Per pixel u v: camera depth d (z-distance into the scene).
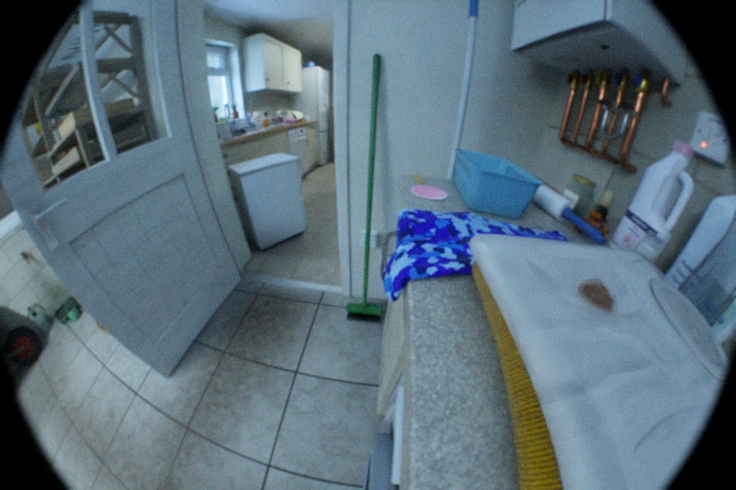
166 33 0.410
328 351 1.038
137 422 0.528
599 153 0.365
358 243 1.092
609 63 0.201
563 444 0.051
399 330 0.364
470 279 0.221
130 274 0.596
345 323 1.185
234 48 1.616
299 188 1.662
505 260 0.146
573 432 0.051
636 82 0.158
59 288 0.823
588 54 0.222
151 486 0.331
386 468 0.259
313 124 3.164
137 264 0.630
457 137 0.563
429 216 0.329
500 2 0.363
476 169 0.312
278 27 1.752
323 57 3.457
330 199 2.570
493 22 0.420
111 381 0.623
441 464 0.089
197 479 0.443
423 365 0.145
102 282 0.464
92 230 0.410
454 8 0.418
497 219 0.347
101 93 0.298
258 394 0.817
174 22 0.430
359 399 0.846
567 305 0.108
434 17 0.453
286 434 0.690
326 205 2.427
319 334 1.117
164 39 0.418
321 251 1.719
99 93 0.287
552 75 0.477
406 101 0.662
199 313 1.021
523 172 0.357
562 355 0.081
